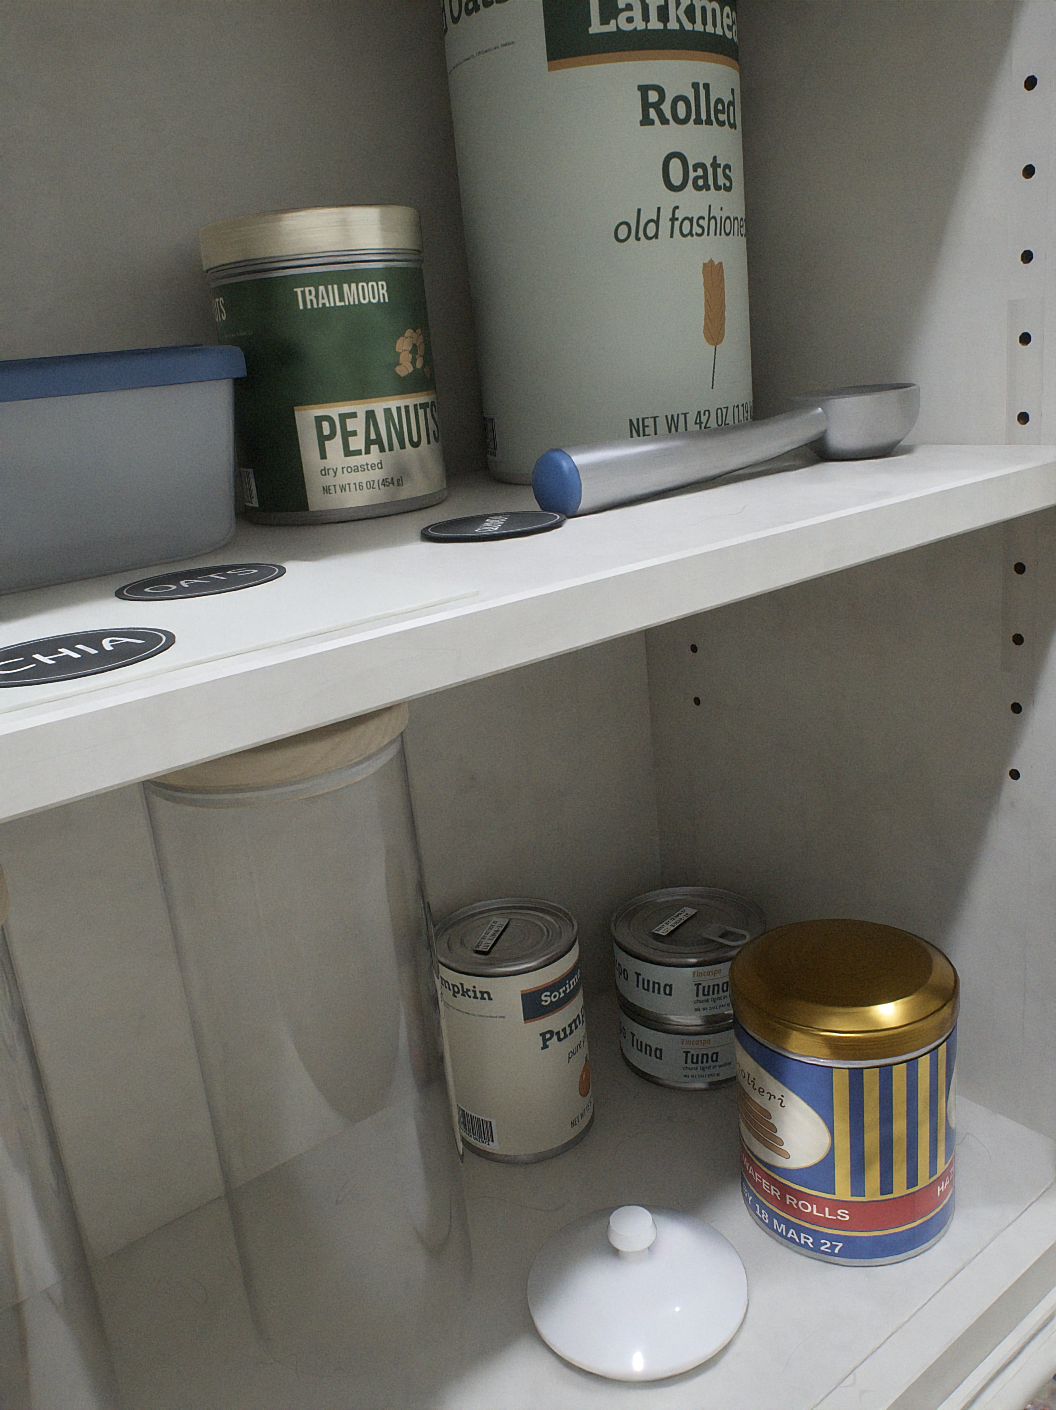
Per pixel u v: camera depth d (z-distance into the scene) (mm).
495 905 631
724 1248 504
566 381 492
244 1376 483
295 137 524
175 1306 523
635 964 632
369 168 548
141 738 241
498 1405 458
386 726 427
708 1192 560
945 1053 492
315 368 443
